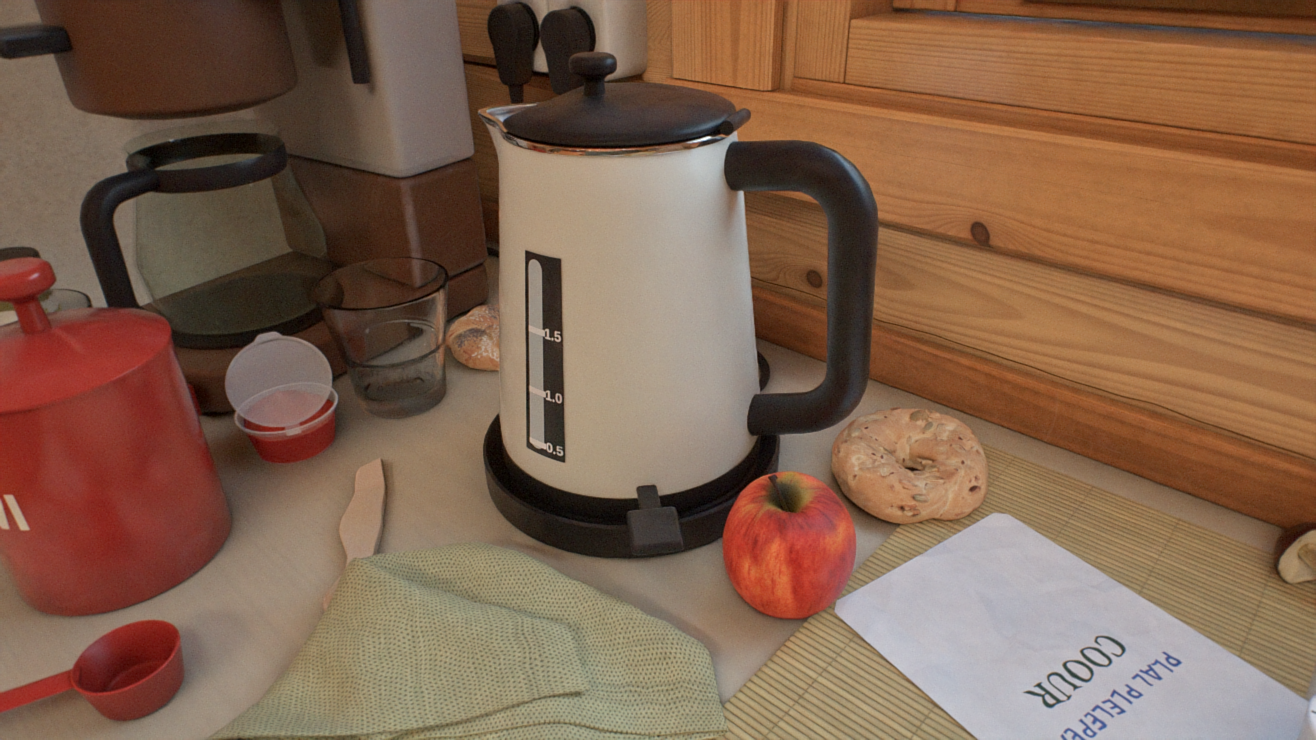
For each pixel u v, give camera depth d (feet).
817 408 1.450
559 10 2.005
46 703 1.216
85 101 1.662
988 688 1.191
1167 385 1.581
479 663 1.191
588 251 1.271
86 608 1.353
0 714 1.200
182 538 1.407
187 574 1.430
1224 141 1.374
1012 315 1.737
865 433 1.632
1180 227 1.409
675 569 1.437
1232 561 1.414
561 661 1.202
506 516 1.547
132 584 1.365
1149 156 1.402
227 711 1.198
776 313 2.109
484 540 1.511
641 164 1.222
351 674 1.168
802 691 1.197
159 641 1.257
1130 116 1.455
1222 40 1.402
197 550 1.440
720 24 1.883
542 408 1.414
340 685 1.163
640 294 1.295
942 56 1.634
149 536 1.356
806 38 1.817
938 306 1.845
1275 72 1.298
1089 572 1.388
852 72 1.774
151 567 1.375
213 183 1.795
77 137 2.226
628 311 1.304
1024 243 1.597
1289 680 1.199
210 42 1.641
